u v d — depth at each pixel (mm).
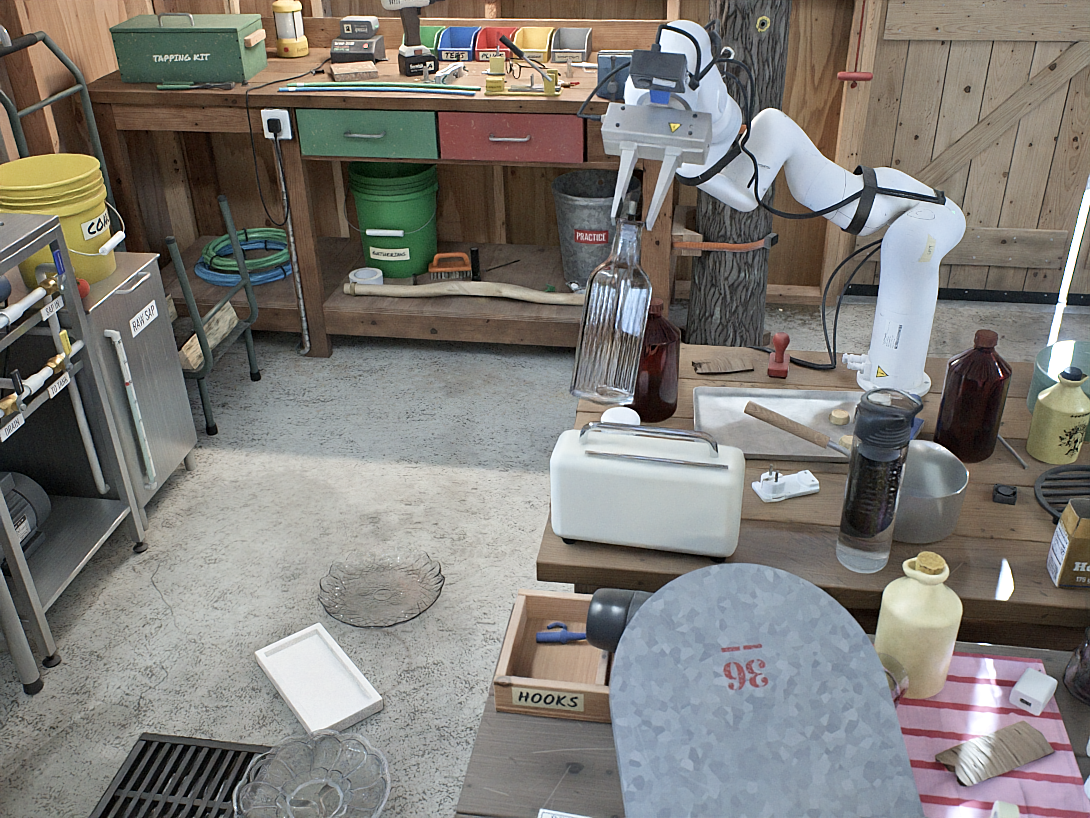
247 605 2531
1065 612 1372
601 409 1818
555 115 3053
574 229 3477
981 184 3689
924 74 3534
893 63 3532
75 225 2484
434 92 3110
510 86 3166
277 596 2557
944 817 1126
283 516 2838
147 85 3270
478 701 2251
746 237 3201
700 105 1447
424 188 3572
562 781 1179
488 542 2723
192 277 3742
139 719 2227
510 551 2689
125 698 2279
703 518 1407
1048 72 3454
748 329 3360
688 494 1393
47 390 2313
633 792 1117
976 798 1146
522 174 3917
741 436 1727
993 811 1097
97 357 2509
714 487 1379
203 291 3635
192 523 2820
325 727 2154
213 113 3233
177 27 3210
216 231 4078
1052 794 1148
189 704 2260
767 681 1178
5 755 2150
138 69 3281
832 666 1190
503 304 3495
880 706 1170
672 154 1334
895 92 3578
